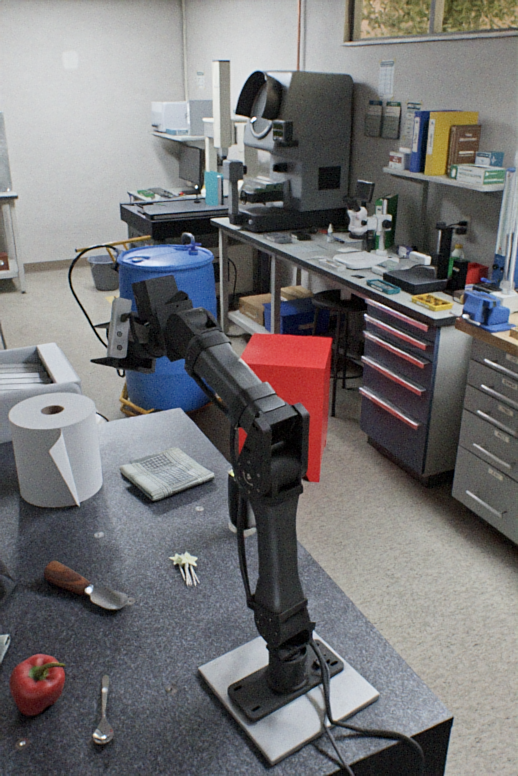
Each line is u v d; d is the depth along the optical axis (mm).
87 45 6383
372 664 1180
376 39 4211
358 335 4742
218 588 1353
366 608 2570
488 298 2613
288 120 4100
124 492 1662
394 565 2797
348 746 1035
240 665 1161
